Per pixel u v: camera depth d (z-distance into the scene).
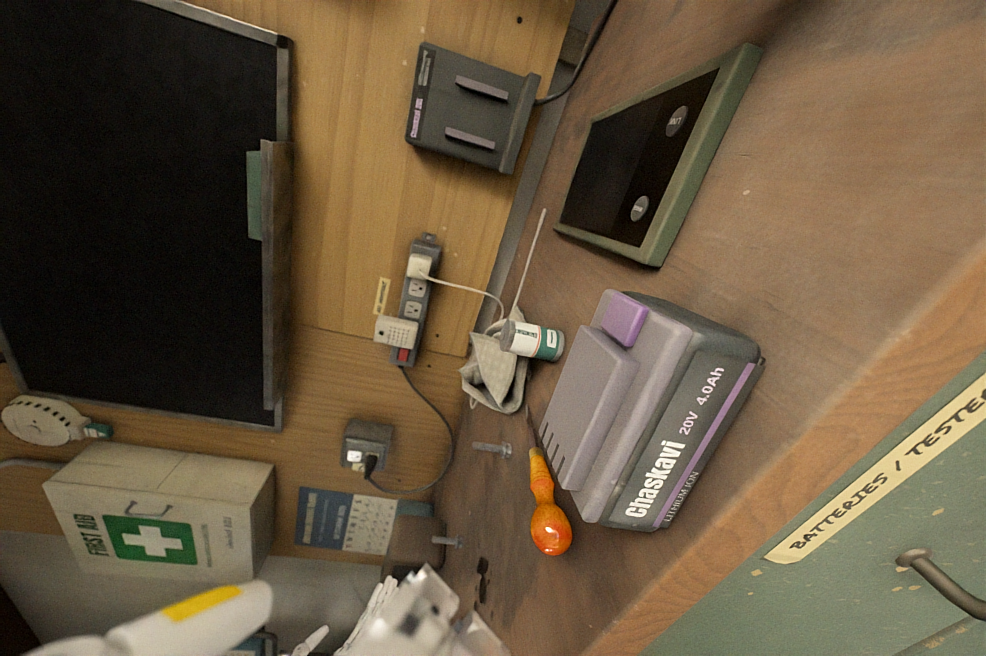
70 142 0.511
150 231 0.577
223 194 0.555
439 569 0.672
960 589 0.177
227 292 0.634
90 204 0.553
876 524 0.177
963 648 0.269
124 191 0.546
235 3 0.457
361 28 0.475
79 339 0.666
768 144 0.169
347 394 0.778
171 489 0.755
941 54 0.114
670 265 0.219
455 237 0.620
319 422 0.813
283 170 0.518
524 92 0.449
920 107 0.116
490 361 0.446
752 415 0.148
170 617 0.067
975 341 0.110
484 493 0.495
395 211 0.593
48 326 0.650
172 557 0.836
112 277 0.611
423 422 0.829
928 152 0.112
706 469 0.164
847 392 0.120
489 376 0.445
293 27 0.472
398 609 0.062
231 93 0.492
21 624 1.235
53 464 0.818
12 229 0.565
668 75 0.267
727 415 0.151
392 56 0.492
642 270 0.246
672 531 0.175
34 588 1.186
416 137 0.497
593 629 0.215
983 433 0.147
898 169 0.118
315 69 0.495
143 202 0.555
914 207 0.112
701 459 0.159
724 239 0.182
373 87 0.508
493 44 0.491
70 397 0.725
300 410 0.793
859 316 0.120
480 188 0.582
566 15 0.479
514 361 0.414
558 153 0.502
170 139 0.515
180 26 0.455
